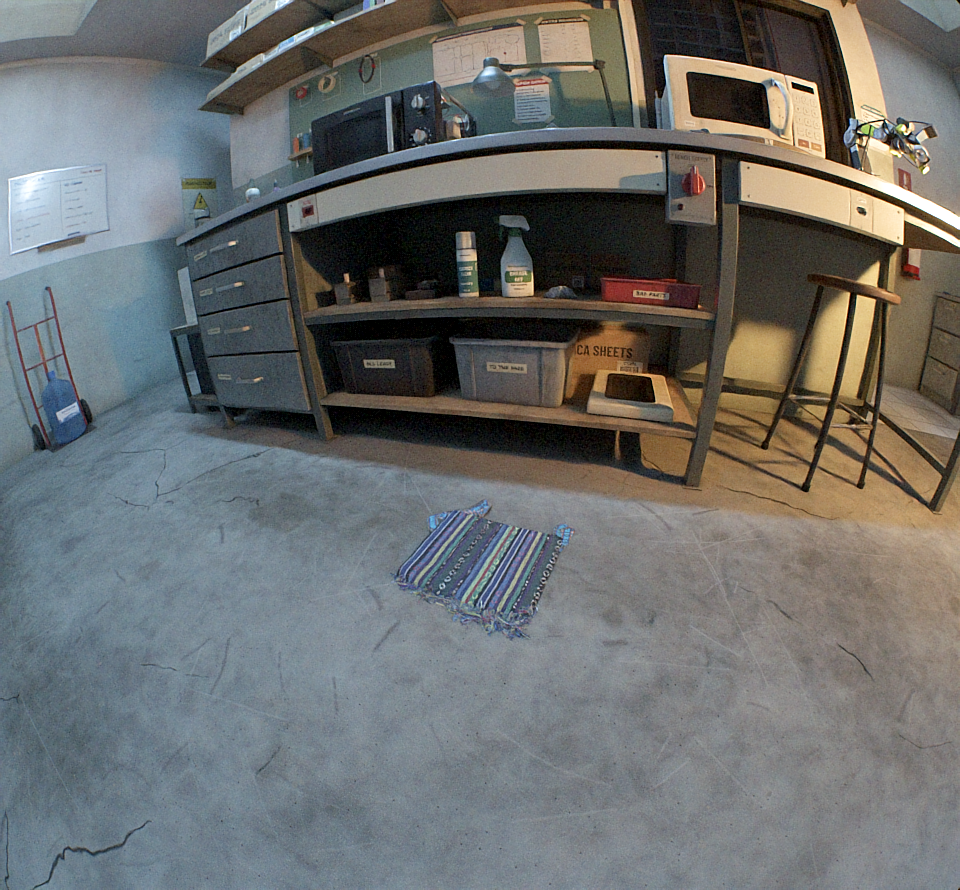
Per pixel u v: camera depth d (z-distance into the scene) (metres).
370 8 0.857
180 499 1.031
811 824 0.202
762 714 0.393
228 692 0.485
